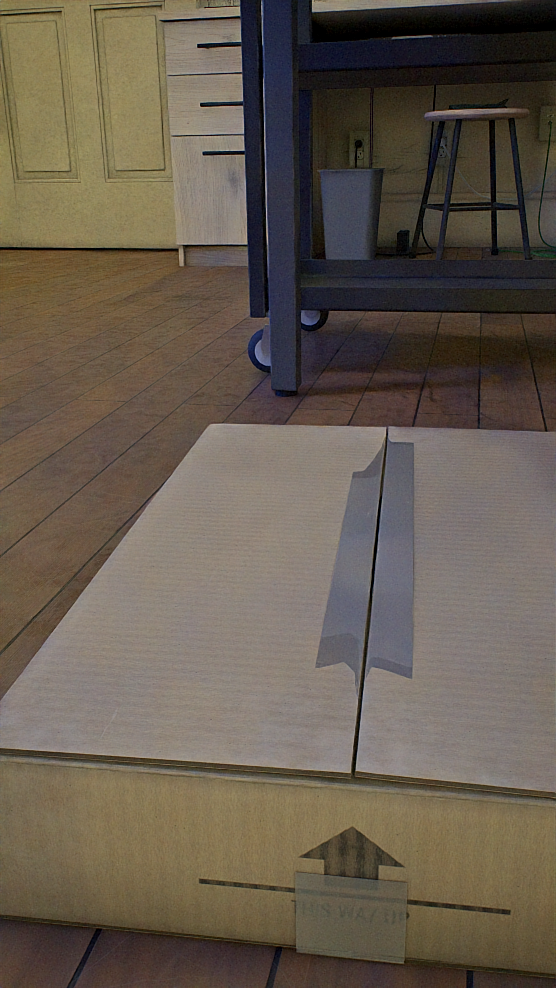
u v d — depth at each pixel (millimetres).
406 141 3264
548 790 354
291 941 399
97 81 3236
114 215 3393
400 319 1918
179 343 1717
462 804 360
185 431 1166
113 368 1523
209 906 399
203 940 410
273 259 1253
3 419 1236
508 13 2656
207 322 1928
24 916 418
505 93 3142
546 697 415
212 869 391
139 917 407
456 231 3319
